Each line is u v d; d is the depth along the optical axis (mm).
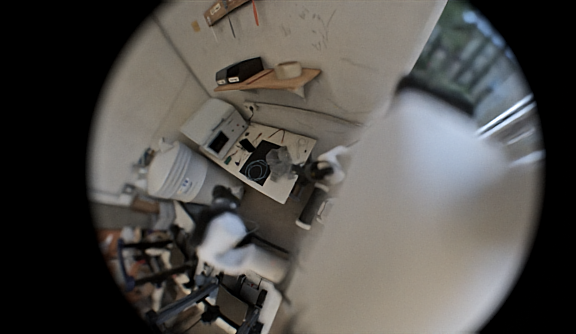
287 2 118
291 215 1278
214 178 807
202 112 543
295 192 1212
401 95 109
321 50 270
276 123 858
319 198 1186
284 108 638
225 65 390
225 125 666
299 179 498
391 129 66
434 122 51
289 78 299
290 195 814
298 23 186
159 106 323
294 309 98
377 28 142
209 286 271
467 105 62
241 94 629
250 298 327
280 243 1125
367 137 85
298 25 193
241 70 291
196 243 103
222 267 132
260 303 321
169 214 464
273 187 673
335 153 366
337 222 58
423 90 91
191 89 516
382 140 68
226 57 337
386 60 220
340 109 513
